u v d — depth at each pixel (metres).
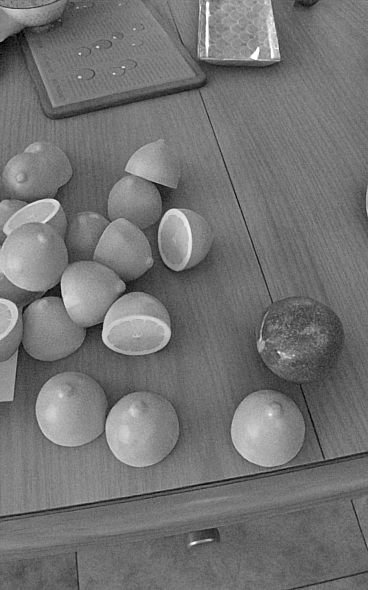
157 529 0.426
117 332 0.486
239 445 0.449
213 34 0.871
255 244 0.601
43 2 0.900
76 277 0.493
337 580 1.078
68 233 0.564
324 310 0.450
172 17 0.926
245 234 0.610
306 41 0.877
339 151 0.701
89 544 0.422
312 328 0.437
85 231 0.558
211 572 1.090
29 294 0.543
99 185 0.659
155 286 0.565
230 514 0.432
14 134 0.722
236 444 0.454
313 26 0.911
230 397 0.489
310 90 0.787
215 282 0.569
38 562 1.098
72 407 0.441
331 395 0.490
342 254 0.593
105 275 0.499
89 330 0.532
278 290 0.563
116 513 0.427
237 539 1.130
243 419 0.443
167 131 0.724
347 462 0.452
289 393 0.492
